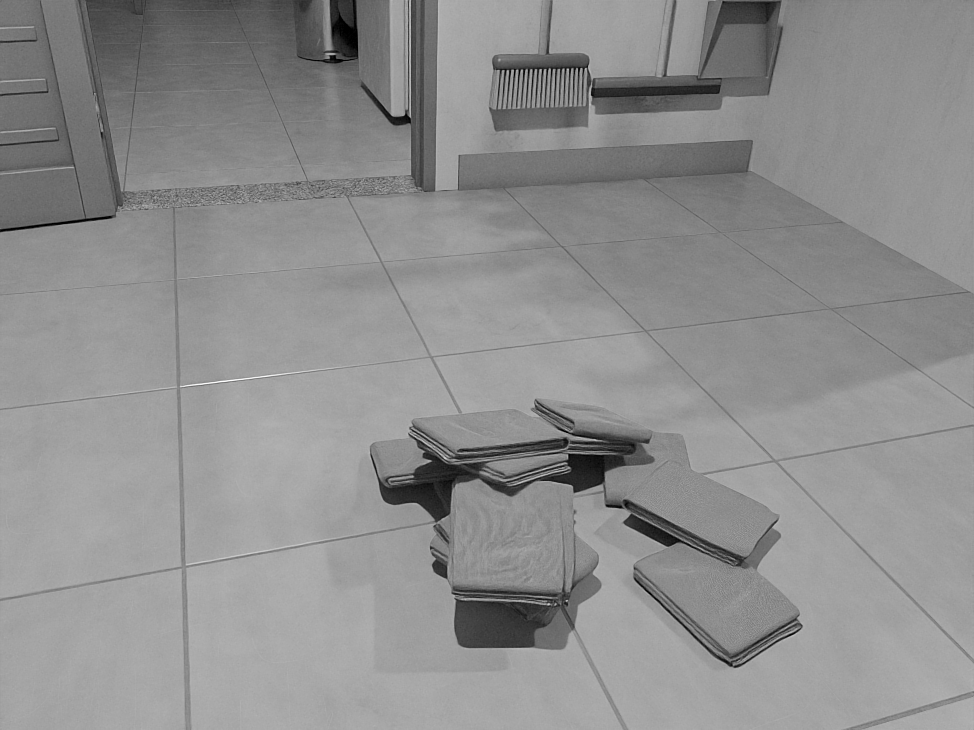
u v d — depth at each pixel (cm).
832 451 138.8
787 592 110.8
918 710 96.0
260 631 101.4
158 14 468.2
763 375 158.7
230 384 147.9
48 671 95.2
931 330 177.9
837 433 143.2
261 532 116.1
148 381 147.5
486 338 166.3
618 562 114.2
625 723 92.8
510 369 156.5
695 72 245.4
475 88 227.8
